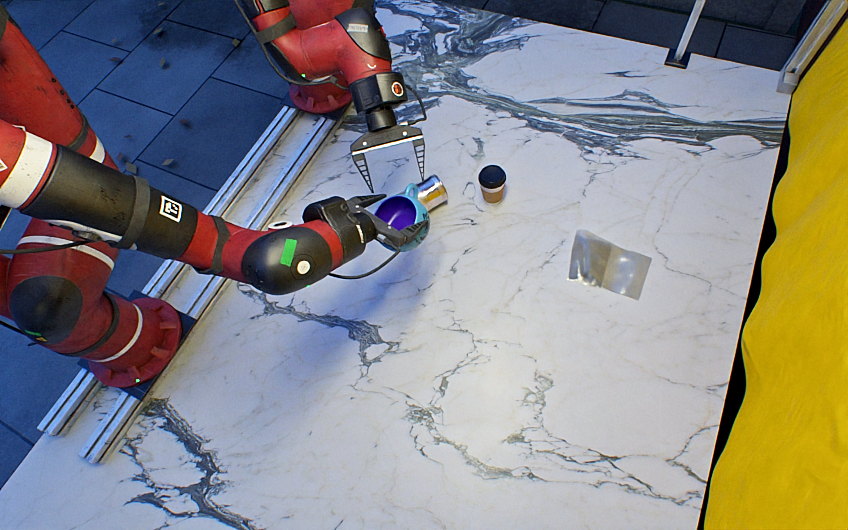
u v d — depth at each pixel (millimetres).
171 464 1007
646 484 899
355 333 1096
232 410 1045
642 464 915
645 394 971
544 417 972
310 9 1017
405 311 1108
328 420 1014
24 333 804
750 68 1328
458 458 954
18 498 1008
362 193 1273
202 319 1143
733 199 1150
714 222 1128
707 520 850
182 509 965
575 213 1178
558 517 890
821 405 668
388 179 1285
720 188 1167
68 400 1060
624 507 886
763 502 691
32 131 674
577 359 1017
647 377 986
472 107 1370
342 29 829
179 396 1072
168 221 655
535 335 1050
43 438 1061
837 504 541
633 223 1149
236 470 988
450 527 901
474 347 1052
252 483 973
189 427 1038
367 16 834
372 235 796
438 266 1152
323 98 1350
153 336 1047
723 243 1102
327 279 1167
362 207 836
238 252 692
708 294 1051
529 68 1416
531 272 1119
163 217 649
